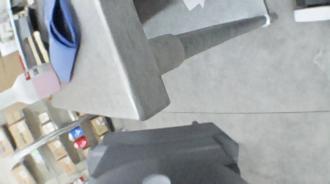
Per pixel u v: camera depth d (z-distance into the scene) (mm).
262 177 1192
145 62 154
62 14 186
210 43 283
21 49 357
